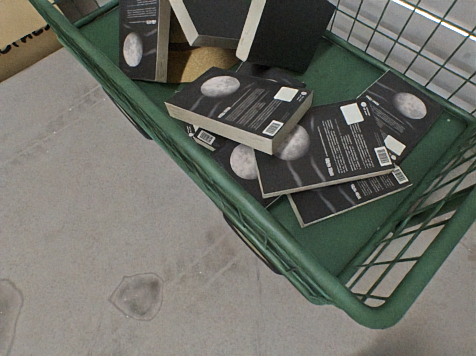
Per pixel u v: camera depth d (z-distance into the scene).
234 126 0.337
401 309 0.186
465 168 0.727
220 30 0.468
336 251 0.401
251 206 0.223
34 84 0.948
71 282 0.664
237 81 0.409
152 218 0.720
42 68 0.978
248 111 0.355
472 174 0.719
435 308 0.596
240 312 0.615
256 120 0.340
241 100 0.374
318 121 0.382
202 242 0.686
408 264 0.636
